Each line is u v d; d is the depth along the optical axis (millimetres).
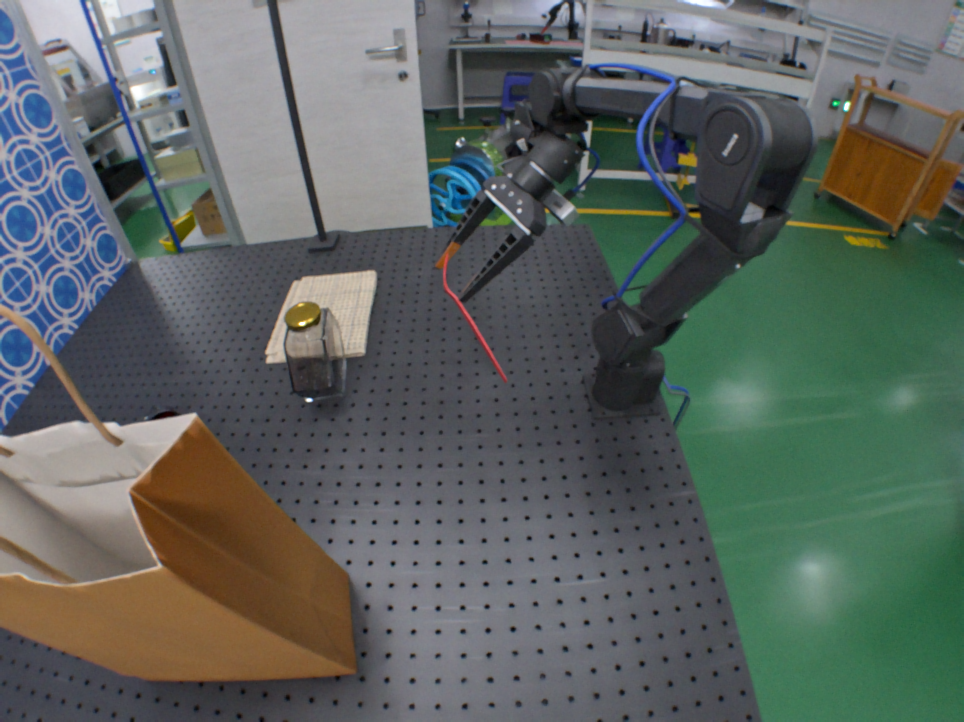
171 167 1842
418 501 511
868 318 1807
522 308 755
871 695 749
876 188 2404
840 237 2406
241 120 1533
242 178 1713
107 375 660
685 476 518
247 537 266
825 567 1013
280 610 274
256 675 323
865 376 1532
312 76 1456
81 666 334
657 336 509
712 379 1554
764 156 252
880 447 1281
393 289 802
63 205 705
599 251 884
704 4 3430
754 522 1143
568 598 422
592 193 2676
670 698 339
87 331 754
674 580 426
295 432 579
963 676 723
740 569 1048
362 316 733
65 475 234
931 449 1248
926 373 1527
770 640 898
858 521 1097
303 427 585
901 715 699
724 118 264
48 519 280
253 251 933
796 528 1112
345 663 345
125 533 316
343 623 383
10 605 154
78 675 327
